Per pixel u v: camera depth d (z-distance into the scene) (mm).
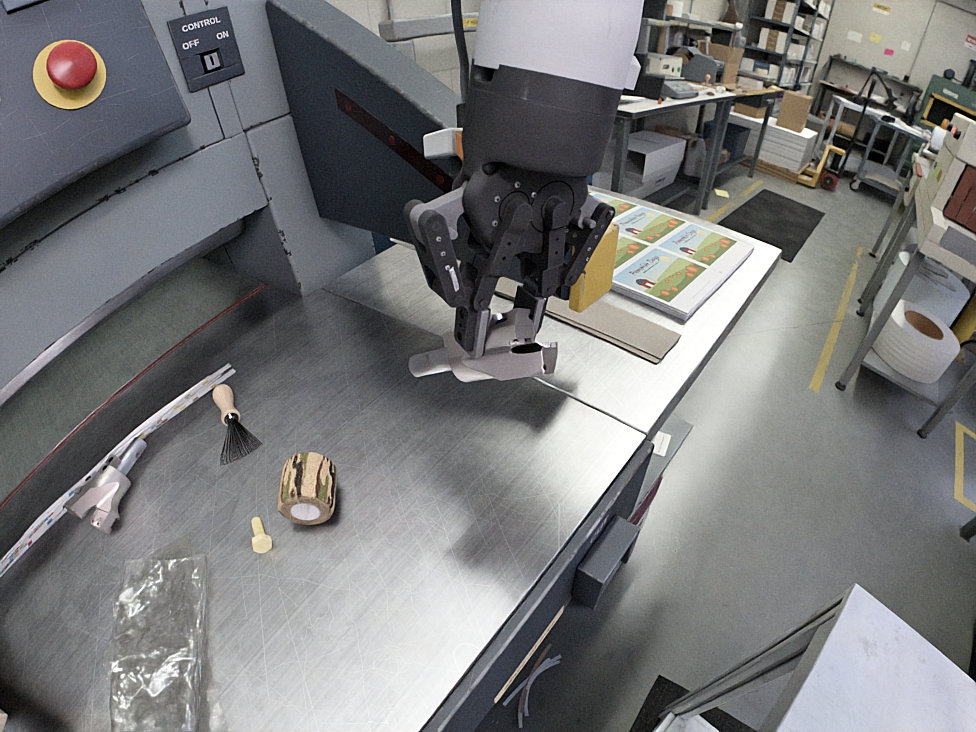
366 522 391
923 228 1192
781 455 1630
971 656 1204
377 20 1076
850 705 370
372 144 387
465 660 331
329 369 499
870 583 1353
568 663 1226
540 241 239
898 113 4042
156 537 378
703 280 597
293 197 478
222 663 319
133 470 422
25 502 397
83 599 338
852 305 2290
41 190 201
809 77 4731
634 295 576
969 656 1204
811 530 1458
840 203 3381
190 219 387
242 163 396
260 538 361
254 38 304
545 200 217
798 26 3036
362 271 621
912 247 2209
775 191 3317
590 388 482
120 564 360
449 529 389
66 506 342
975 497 1563
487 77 156
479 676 329
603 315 547
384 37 880
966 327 1974
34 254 262
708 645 1253
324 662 326
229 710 301
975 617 1278
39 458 435
